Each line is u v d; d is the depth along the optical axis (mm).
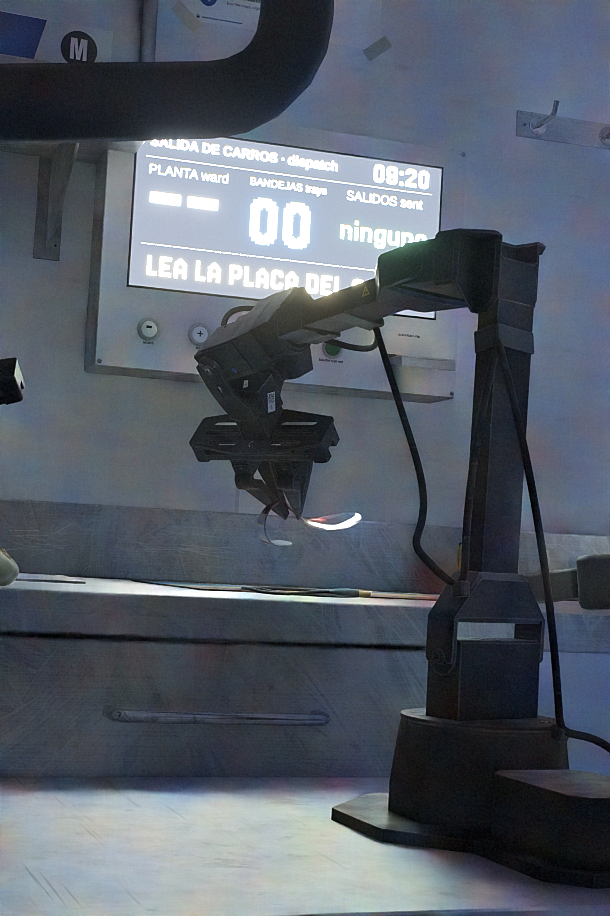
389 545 2121
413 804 1071
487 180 2231
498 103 2243
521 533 2185
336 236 2057
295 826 1070
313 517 2122
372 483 2152
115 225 1963
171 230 1985
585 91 2289
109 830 1017
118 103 488
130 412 2048
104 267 1955
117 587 1536
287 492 1481
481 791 1045
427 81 2209
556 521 2240
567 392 2256
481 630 1460
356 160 2071
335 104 2162
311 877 901
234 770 1385
